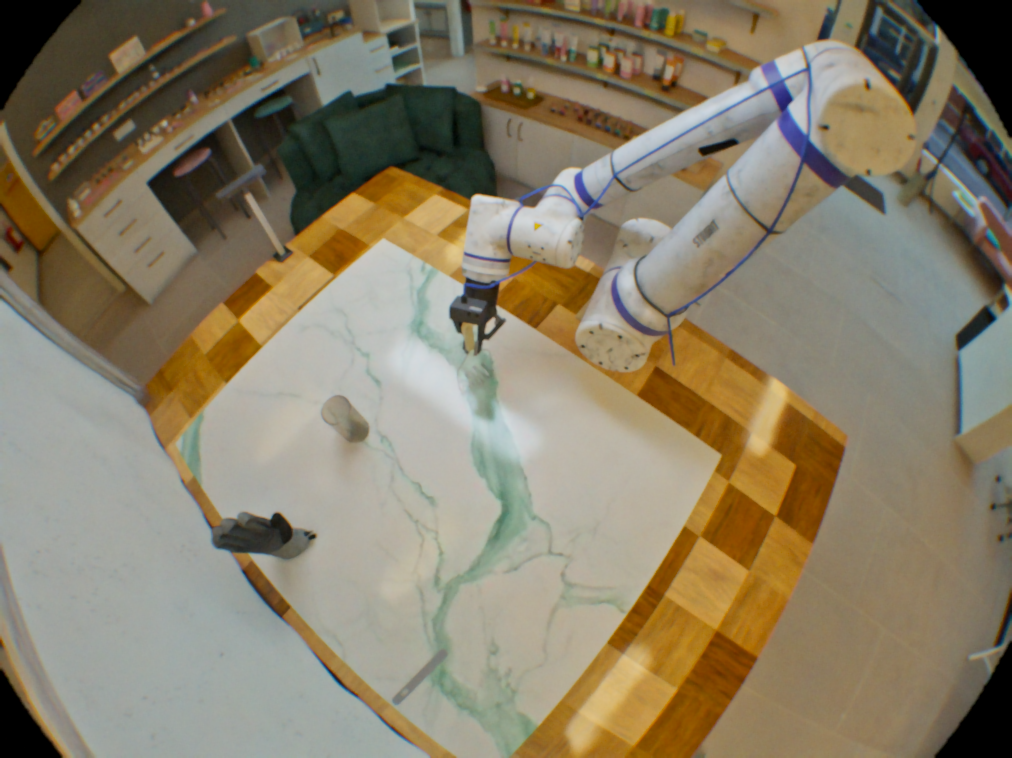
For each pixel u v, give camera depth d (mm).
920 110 2171
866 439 1736
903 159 239
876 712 1053
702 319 2096
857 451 1711
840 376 1914
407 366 1047
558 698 696
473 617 781
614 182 656
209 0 1544
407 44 2867
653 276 632
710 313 2113
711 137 492
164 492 773
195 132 1892
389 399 1008
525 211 717
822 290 2196
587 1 1441
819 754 1032
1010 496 1289
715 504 864
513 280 1164
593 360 868
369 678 719
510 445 947
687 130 472
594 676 715
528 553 838
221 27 1805
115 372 905
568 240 687
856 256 2359
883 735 956
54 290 2632
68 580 310
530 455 935
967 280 2341
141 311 2325
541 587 805
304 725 493
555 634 759
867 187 2818
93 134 1444
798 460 895
